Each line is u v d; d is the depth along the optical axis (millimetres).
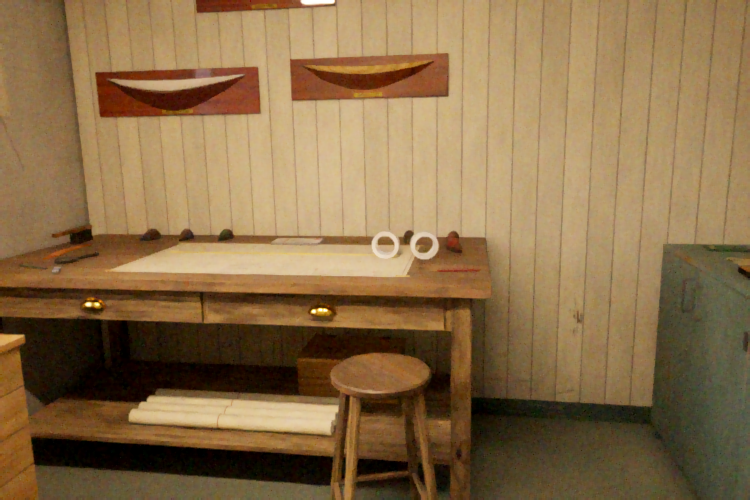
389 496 2314
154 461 2601
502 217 2784
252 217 2981
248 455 2632
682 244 2541
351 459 1749
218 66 2864
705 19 2499
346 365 1897
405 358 1948
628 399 2850
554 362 2874
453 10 2648
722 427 1953
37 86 2752
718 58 2519
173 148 2979
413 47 2705
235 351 3135
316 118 2836
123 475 2499
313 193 2907
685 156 2610
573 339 2838
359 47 2743
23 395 1710
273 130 2880
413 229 2862
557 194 2725
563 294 2806
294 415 2412
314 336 2904
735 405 1859
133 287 2093
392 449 2230
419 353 2975
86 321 3115
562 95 2642
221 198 2988
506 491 2334
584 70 2609
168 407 2502
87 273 2194
